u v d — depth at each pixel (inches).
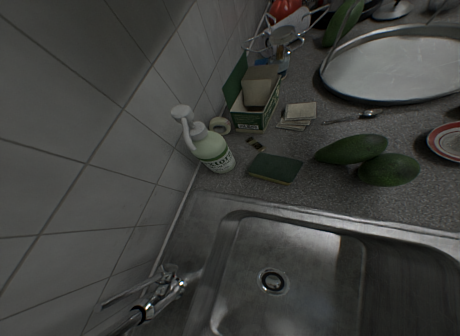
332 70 13.62
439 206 8.48
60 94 4.62
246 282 15.18
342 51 13.90
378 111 11.14
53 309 5.92
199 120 12.09
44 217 4.99
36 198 4.71
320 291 13.46
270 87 10.87
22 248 4.70
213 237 11.06
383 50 12.98
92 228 6.51
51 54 4.26
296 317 13.26
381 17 14.14
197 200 12.50
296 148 11.98
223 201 11.87
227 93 10.11
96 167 6.05
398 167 7.23
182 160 11.33
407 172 7.12
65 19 4.33
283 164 10.48
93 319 7.70
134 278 9.75
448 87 10.50
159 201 10.10
